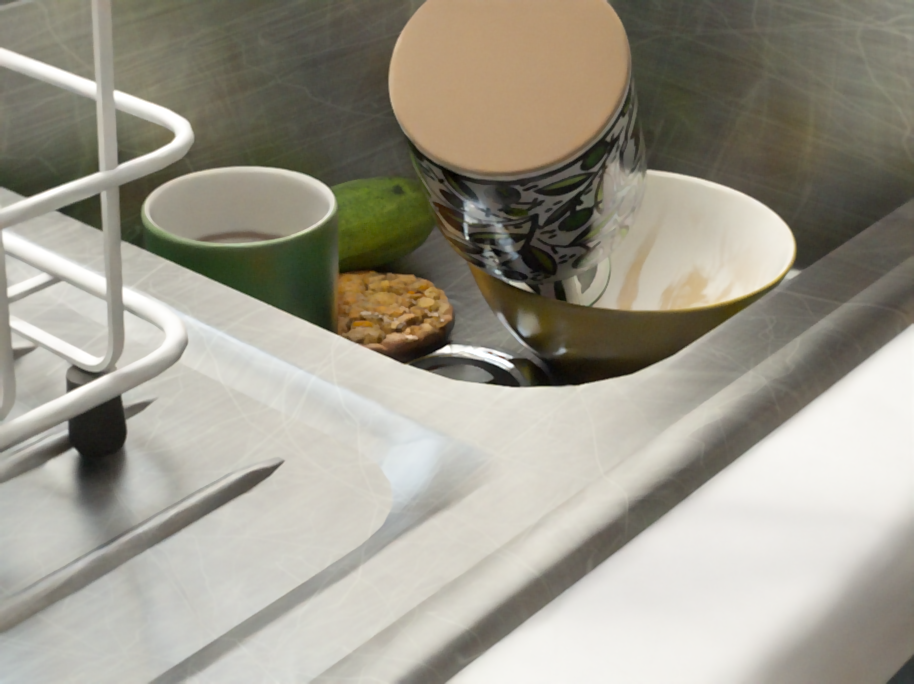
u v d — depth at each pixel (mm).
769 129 844
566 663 327
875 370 431
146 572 358
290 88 825
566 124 597
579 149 593
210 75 783
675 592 348
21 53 699
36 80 708
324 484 388
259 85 809
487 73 610
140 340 447
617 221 658
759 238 773
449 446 392
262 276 670
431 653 323
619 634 335
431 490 378
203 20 771
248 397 423
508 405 409
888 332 445
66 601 349
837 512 374
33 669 330
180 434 407
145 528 367
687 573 354
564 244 648
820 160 831
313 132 846
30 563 360
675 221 809
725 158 867
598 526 361
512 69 609
